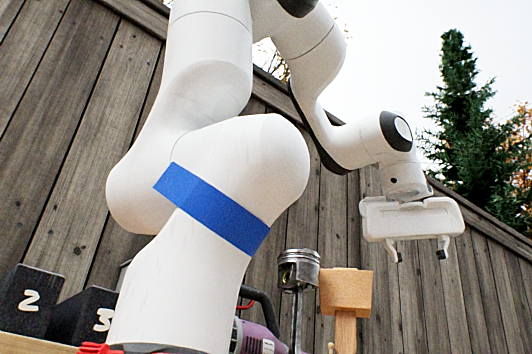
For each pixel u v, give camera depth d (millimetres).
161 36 1523
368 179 1946
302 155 476
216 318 420
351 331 998
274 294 1424
